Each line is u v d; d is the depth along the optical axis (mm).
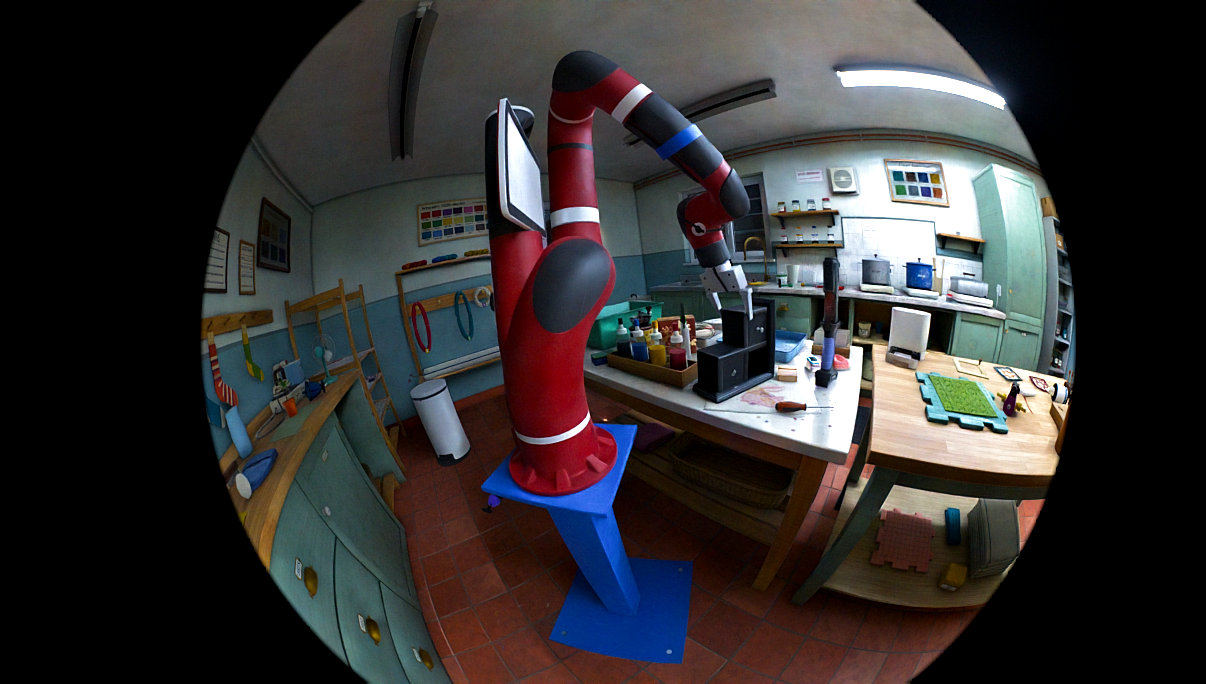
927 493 552
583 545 481
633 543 1009
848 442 400
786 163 2125
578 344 362
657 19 641
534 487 371
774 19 502
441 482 1365
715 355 649
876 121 1148
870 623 280
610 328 1190
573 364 367
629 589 604
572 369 368
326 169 705
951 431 263
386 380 1836
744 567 789
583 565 520
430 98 808
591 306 357
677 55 957
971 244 921
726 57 934
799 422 506
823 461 450
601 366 1005
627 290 3880
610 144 2254
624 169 3053
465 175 2099
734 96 1344
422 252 1975
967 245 965
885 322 1840
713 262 614
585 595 730
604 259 371
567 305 326
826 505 963
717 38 765
